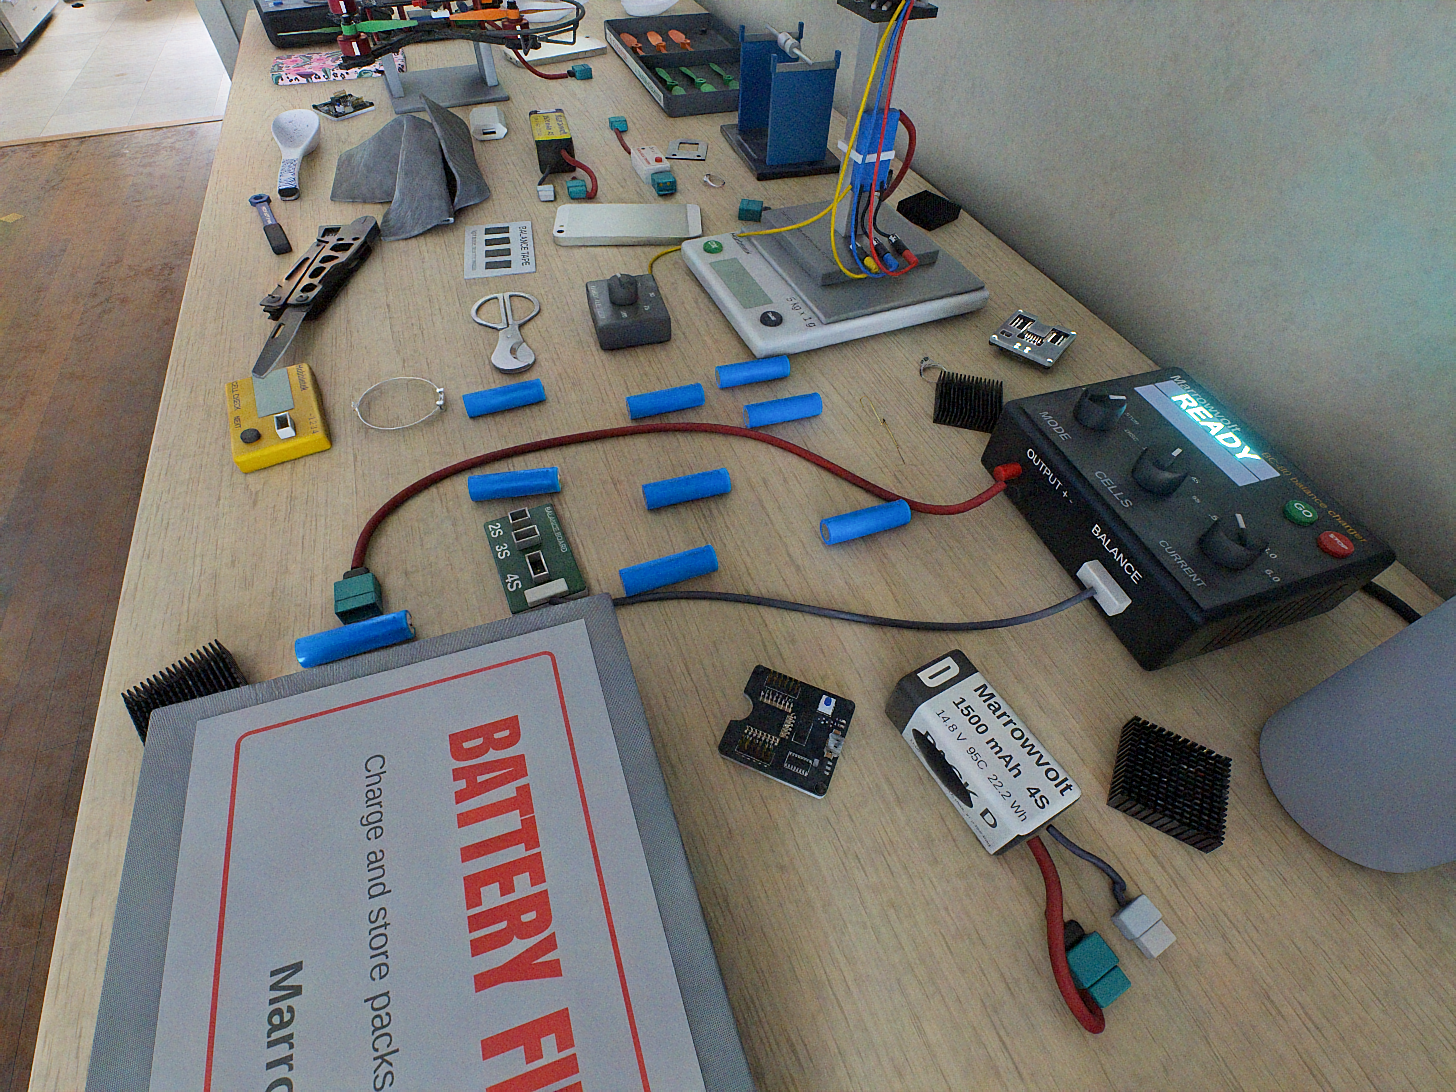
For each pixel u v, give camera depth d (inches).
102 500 53.49
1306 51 13.75
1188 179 16.79
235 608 12.72
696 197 23.89
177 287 72.93
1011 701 11.97
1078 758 11.34
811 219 18.77
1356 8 12.80
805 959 9.40
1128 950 9.56
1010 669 12.37
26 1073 31.04
